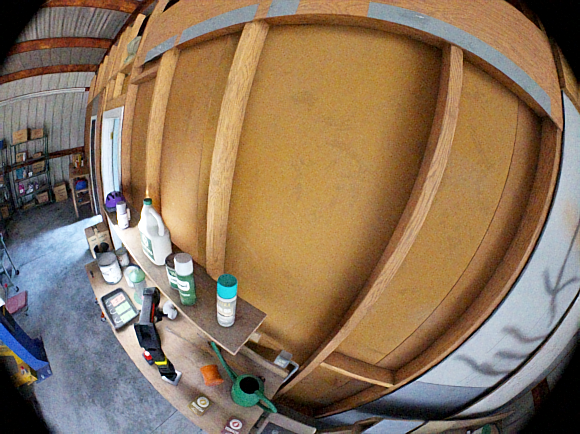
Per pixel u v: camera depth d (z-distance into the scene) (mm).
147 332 476
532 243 176
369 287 474
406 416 504
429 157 331
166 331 823
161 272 686
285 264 672
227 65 548
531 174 188
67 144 2343
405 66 321
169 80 688
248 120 579
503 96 183
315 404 988
